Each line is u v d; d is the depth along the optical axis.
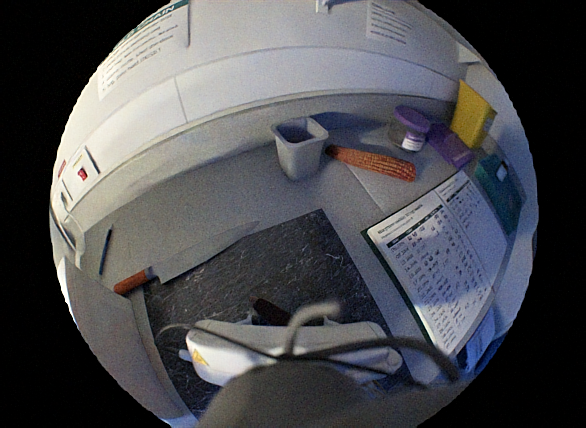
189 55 0.218
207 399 0.164
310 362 0.094
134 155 0.311
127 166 0.299
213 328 0.171
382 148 0.453
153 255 0.297
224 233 0.319
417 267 0.273
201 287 0.272
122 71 0.145
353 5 0.199
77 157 0.157
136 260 0.287
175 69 0.226
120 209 0.353
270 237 0.321
